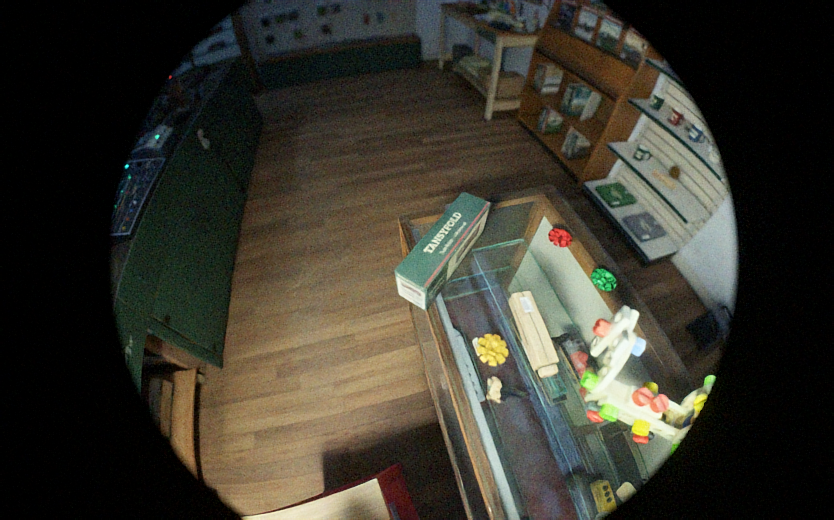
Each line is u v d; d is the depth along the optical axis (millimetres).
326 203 2250
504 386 528
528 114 2948
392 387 1423
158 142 1306
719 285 1521
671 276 1805
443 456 1233
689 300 1686
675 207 1514
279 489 1128
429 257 607
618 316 447
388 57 3867
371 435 1288
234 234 1947
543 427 1015
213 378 1426
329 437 1278
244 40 3217
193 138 1568
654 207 1939
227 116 2113
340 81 3806
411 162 2571
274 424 1303
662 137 1718
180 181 1390
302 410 1349
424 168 2515
